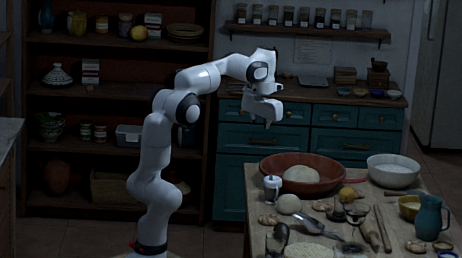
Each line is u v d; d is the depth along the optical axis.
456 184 7.396
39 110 6.499
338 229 4.409
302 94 6.107
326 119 6.113
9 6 5.708
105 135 6.390
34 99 6.476
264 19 6.365
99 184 6.367
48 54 6.391
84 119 6.442
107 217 6.417
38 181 6.642
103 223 6.384
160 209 3.888
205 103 6.226
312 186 4.643
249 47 6.417
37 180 6.640
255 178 4.904
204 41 6.231
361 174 5.043
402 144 6.618
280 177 4.901
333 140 6.159
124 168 6.584
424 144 7.936
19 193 6.665
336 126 6.126
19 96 6.478
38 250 5.975
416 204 4.611
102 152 6.270
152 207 3.903
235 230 6.379
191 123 3.866
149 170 3.906
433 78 7.777
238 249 6.158
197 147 6.425
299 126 6.138
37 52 6.386
